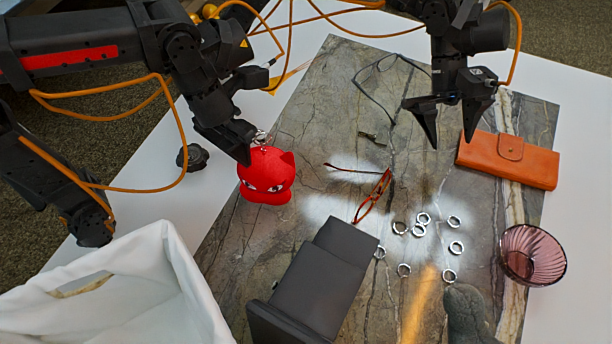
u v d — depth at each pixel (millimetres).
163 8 523
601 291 757
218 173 867
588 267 779
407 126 939
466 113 774
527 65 1045
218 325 509
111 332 678
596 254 793
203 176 863
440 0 642
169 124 930
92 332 659
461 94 741
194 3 2265
